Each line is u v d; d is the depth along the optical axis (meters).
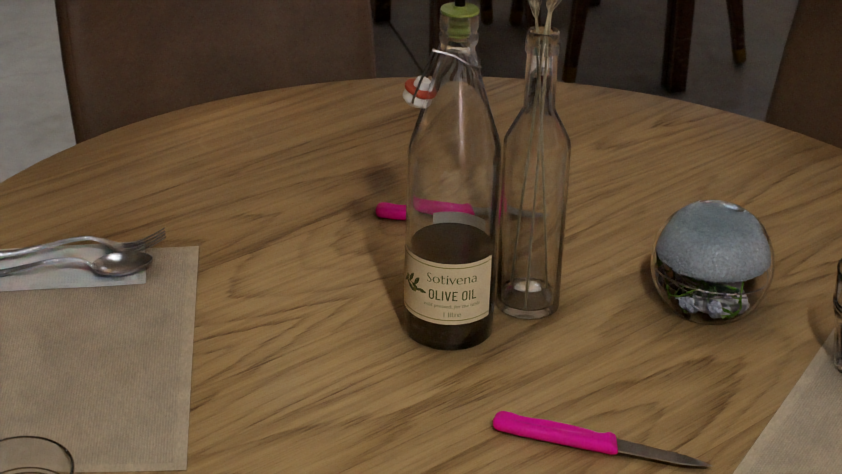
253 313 1.521
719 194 1.762
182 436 1.346
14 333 1.476
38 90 3.781
